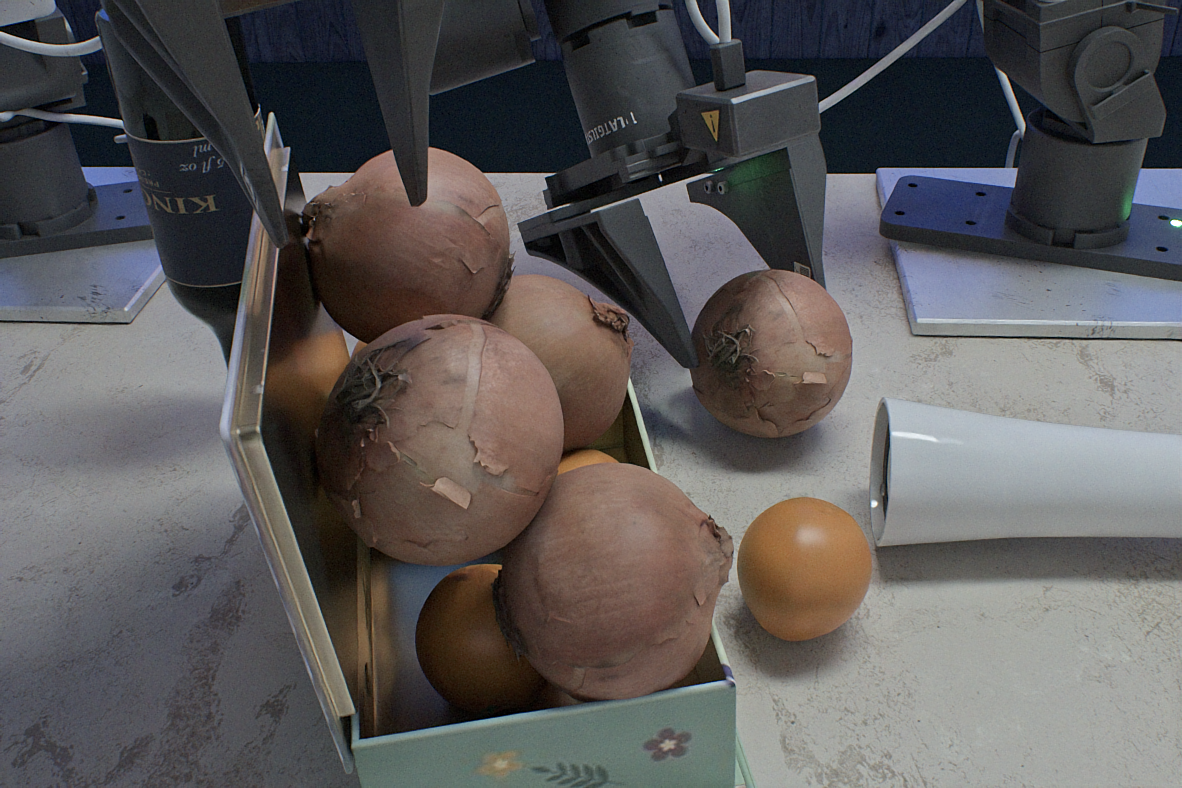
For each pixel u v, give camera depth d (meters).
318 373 0.387
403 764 0.348
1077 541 0.472
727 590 0.457
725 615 0.446
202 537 0.496
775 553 0.408
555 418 0.339
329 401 0.341
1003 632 0.434
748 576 0.417
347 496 0.329
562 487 0.356
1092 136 0.588
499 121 3.262
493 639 0.384
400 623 0.449
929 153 2.967
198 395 0.585
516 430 0.323
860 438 0.534
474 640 0.384
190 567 0.481
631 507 0.344
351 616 0.360
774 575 0.406
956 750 0.391
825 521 0.413
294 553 0.301
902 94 3.309
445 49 0.525
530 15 0.531
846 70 3.487
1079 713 0.402
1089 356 0.582
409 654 0.436
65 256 0.695
